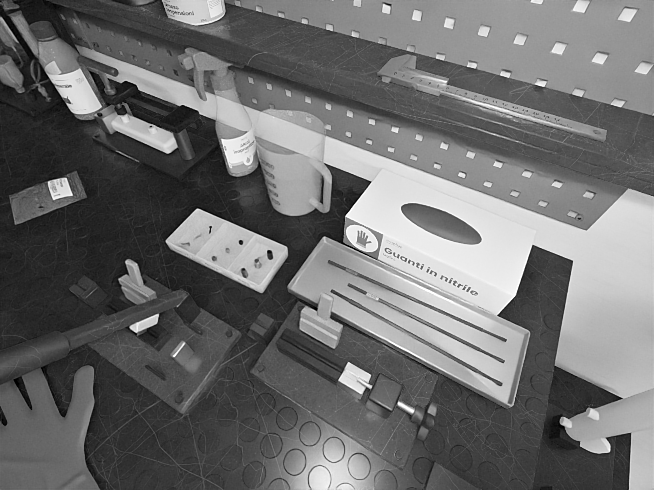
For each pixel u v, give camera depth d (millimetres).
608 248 506
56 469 363
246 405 410
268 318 434
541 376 433
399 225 490
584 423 558
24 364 265
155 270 519
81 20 716
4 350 263
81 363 437
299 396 405
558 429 641
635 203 443
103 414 403
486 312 469
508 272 446
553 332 467
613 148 321
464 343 449
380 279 510
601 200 440
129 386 422
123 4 475
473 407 411
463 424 400
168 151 650
